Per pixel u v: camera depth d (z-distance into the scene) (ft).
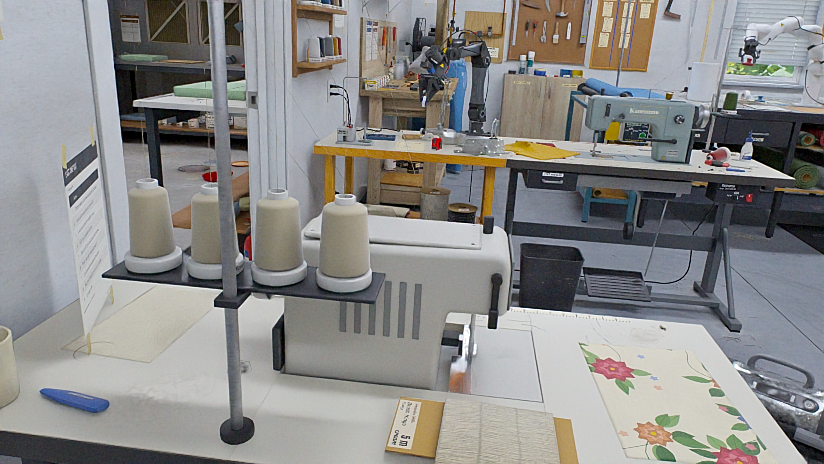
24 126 3.333
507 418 2.573
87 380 2.844
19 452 2.492
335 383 2.920
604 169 8.400
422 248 2.742
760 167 8.813
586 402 2.867
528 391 2.933
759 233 13.998
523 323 3.630
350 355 2.926
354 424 2.624
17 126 3.282
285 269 2.368
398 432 2.510
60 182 3.665
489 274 2.705
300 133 8.660
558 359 3.240
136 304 3.623
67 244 3.777
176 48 21.221
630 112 8.675
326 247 2.319
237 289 2.355
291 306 2.882
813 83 14.119
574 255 9.424
